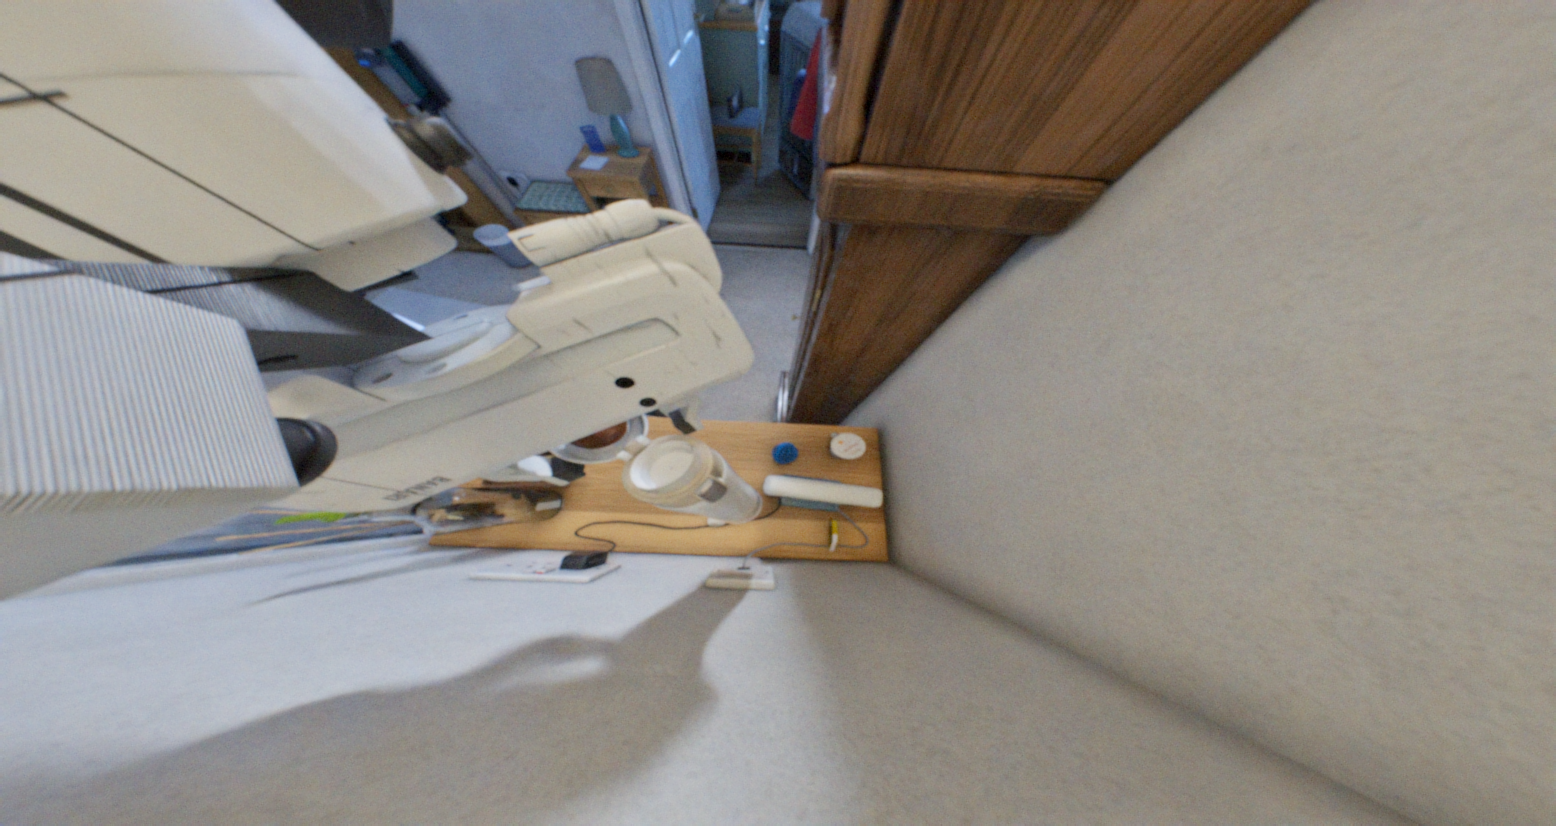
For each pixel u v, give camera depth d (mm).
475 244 2071
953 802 109
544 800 104
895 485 571
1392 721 115
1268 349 151
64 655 174
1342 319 132
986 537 330
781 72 2157
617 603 292
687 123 1725
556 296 92
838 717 150
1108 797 114
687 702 156
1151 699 175
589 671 180
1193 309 180
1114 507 212
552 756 121
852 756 127
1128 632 198
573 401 124
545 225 86
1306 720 133
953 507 391
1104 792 116
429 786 107
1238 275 163
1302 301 143
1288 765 132
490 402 112
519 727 135
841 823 101
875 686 177
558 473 169
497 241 1890
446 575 360
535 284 102
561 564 382
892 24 171
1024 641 245
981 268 342
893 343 509
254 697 147
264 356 53
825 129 202
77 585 268
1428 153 117
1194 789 119
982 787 116
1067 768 126
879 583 404
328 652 188
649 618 260
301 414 80
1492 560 101
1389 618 117
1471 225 109
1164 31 155
